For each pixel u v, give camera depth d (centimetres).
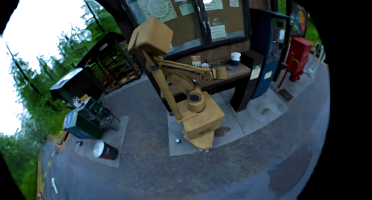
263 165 44.2
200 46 79.7
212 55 94.5
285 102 63.9
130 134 183.4
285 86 74.7
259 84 83.5
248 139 80.8
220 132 111.7
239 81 95.1
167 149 129.9
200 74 45.9
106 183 105.1
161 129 163.7
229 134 102.2
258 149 62.7
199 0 46.1
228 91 154.8
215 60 98.5
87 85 404.4
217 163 83.4
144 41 24.5
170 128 157.0
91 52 267.7
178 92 84.8
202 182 73.4
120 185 99.6
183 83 54.1
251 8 37.0
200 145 93.0
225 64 84.3
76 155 190.9
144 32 24.8
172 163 109.7
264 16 28.8
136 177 107.2
